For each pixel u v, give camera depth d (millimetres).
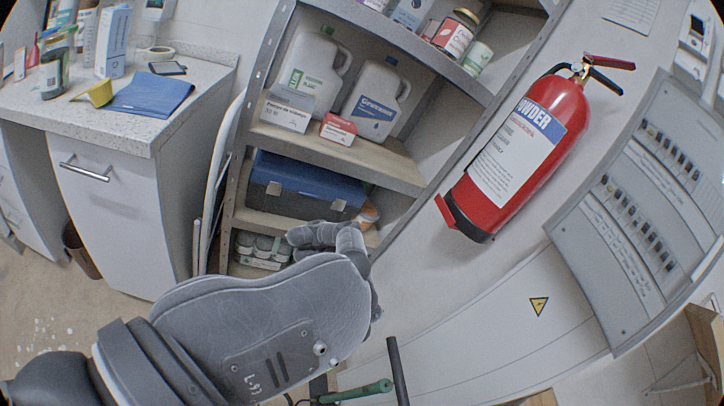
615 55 260
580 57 353
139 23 420
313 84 642
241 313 71
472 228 457
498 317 418
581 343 248
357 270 112
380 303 916
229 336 65
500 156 397
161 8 387
